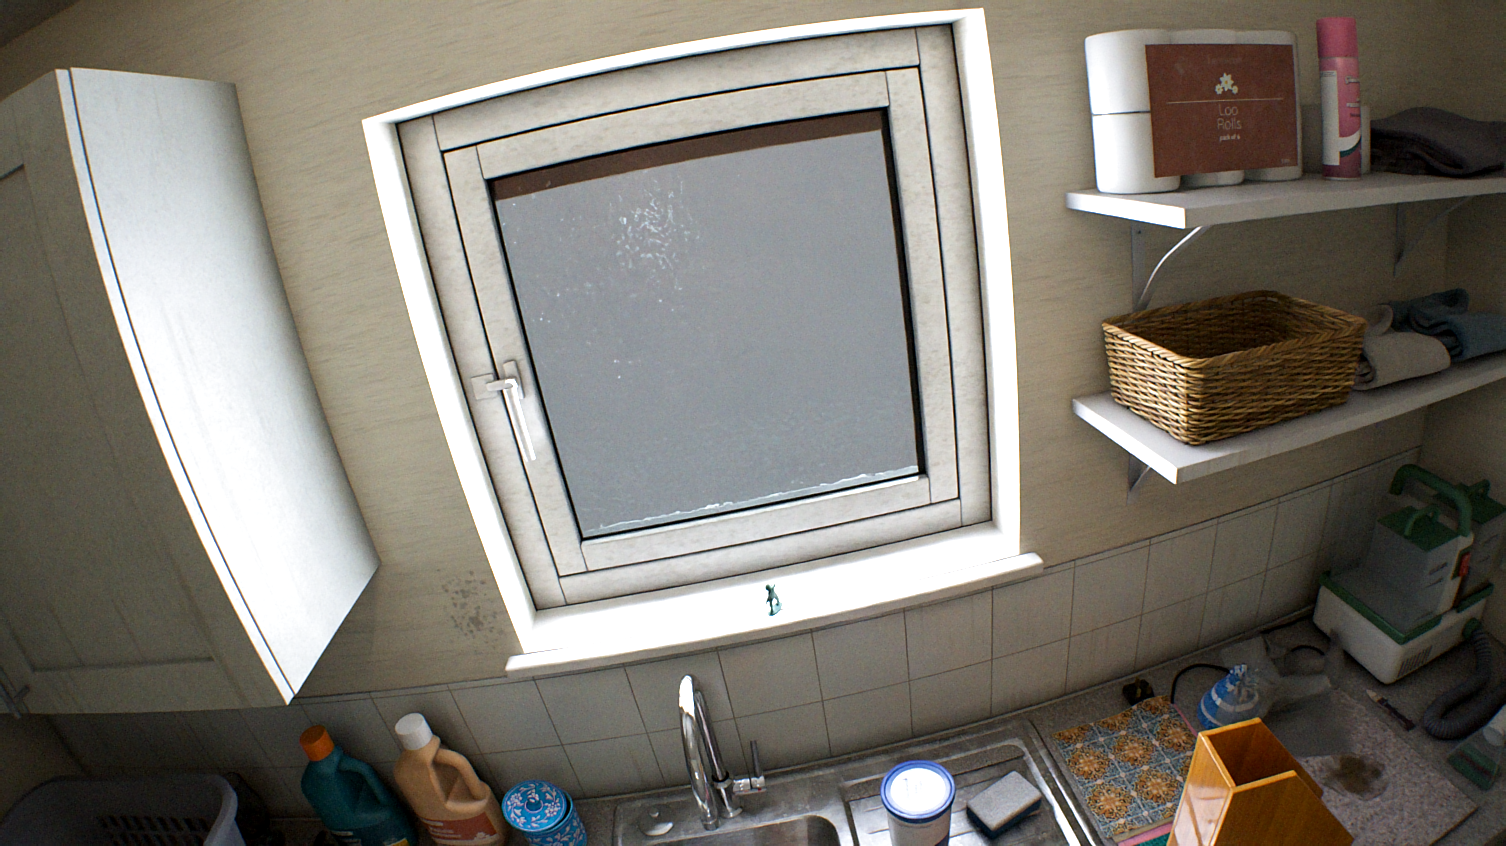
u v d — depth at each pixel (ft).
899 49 3.021
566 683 3.480
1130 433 2.799
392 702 3.434
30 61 2.174
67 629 2.031
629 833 3.488
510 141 2.991
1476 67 2.676
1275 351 2.406
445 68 2.517
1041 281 3.058
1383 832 2.340
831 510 3.757
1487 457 3.136
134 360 1.757
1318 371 2.484
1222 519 3.609
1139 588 3.689
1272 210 2.159
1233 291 3.176
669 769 3.750
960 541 3.747
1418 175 2.428
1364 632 3.265
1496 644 3.030
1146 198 2.439
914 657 3.647
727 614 3.504
